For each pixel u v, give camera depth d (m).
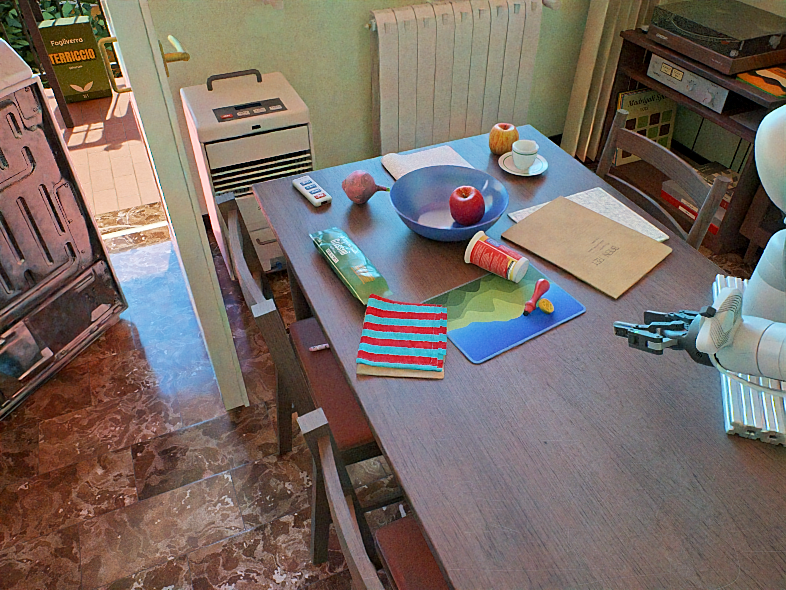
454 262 1.250
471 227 1.211
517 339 1.083
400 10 2.319
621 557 0.792
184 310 2.256
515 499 0.854
